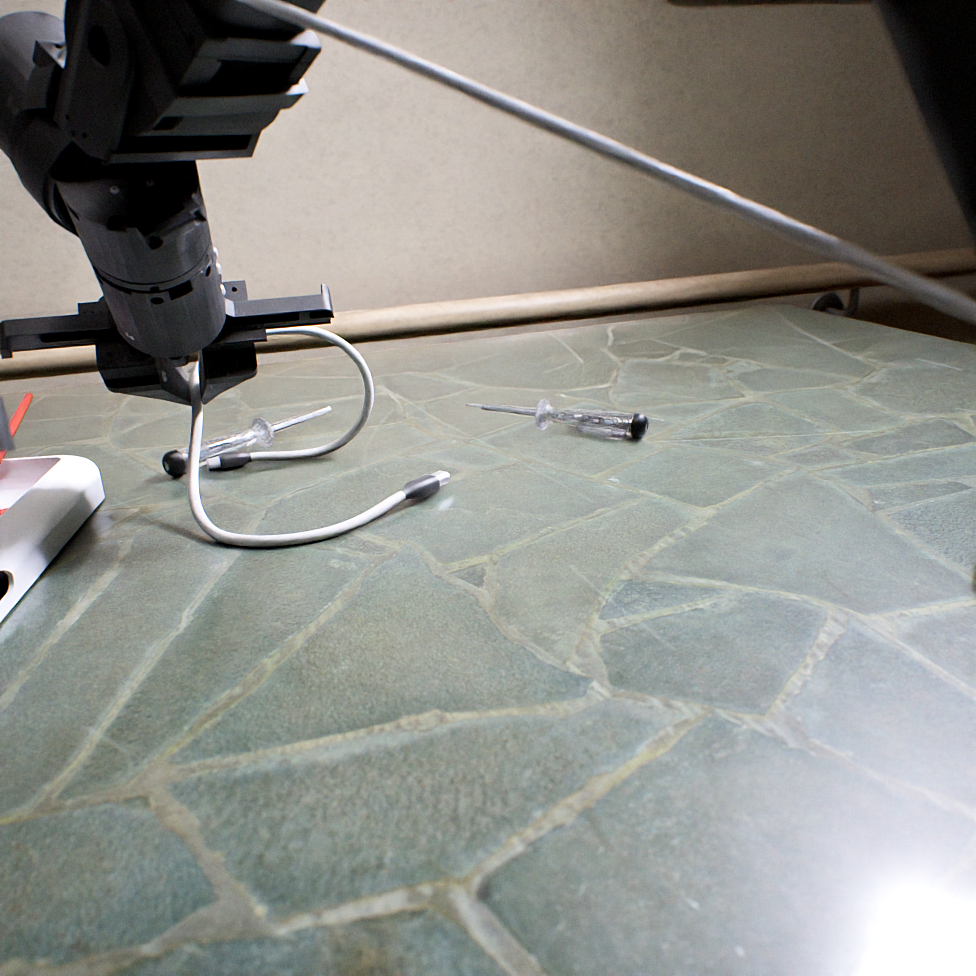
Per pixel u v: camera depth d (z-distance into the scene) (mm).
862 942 240
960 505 507
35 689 374
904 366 803
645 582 437
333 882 267
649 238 1197
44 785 316
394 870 270
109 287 416
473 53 1050
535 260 1158
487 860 272
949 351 846
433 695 355
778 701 341
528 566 460
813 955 237
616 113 1126
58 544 502
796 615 401
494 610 418
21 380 1019
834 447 609
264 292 1067
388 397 790
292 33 338
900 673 355
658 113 1143
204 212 404
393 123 1049
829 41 1182
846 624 391
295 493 576
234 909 260
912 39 197
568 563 461
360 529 515
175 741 336
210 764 322
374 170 1059
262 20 321
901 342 891
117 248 383
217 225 1027
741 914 250
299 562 478
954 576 428
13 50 380
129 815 299
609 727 331
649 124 1144
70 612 437
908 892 255
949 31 192
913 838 273
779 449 611
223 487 593
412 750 323
